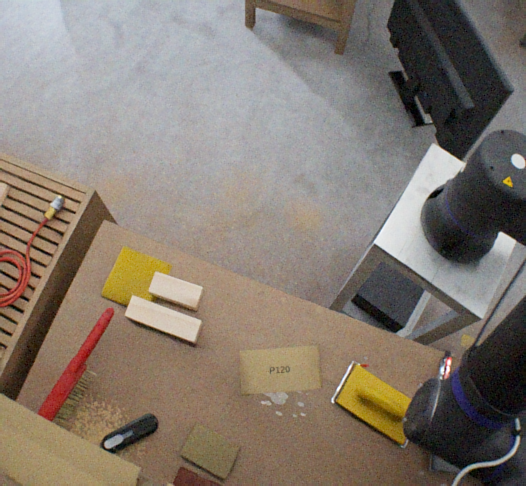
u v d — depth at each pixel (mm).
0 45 2392
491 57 1518
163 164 2042
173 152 2068
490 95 1569
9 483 256
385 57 2309
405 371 862
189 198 1972
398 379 856
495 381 466
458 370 539
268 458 801
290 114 2151
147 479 451
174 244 1887
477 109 1673
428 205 985
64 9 2496
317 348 873
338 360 873
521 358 435
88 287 934
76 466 444
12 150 2088
